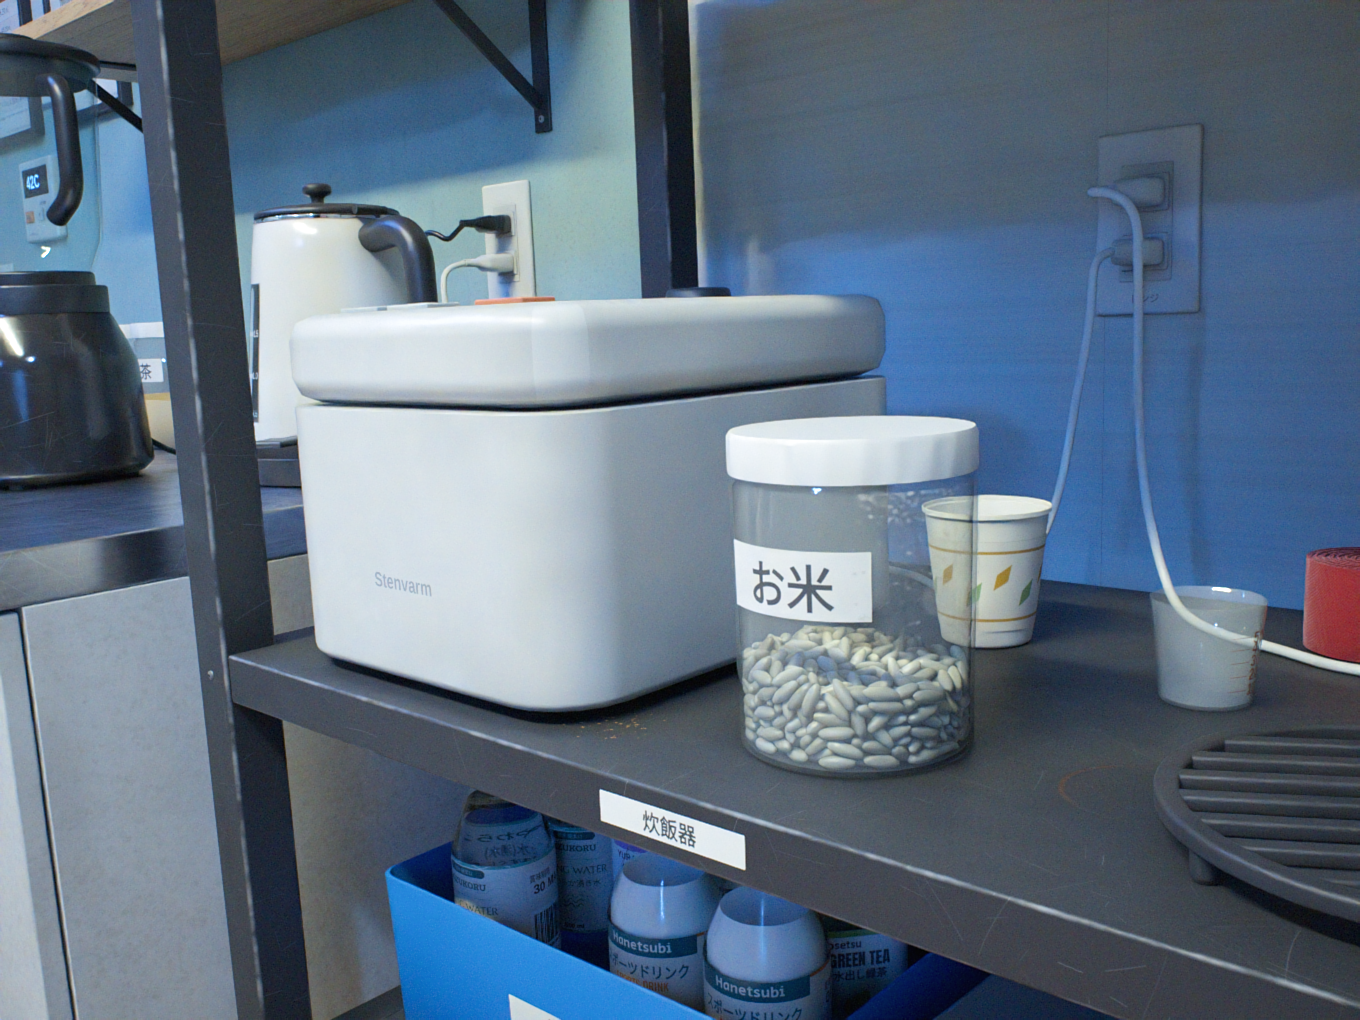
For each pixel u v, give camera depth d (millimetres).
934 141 914
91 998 786
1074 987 390
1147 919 383
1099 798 478
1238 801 427
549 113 1178
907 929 431
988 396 915
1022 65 860
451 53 1265
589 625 580
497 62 1138
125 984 802
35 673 745
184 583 811
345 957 928
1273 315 774
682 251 1016
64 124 981
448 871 848
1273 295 772
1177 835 411
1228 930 374
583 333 560
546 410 576
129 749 792
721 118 1044
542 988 711
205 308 718
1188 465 824
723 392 656
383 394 632
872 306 730
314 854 901
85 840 776
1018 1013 673
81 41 1400
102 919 788
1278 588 796
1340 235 742
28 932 765
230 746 755
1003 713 582
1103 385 856
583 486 569
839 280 989
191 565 754
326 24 1375
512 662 588
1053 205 860
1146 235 811
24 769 746
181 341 721
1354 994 336
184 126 700
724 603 645
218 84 713
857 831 457
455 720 605
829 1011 653
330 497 674
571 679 581
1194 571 831
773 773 518
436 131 1300
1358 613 631
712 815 487
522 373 559
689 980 683
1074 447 876
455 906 756
